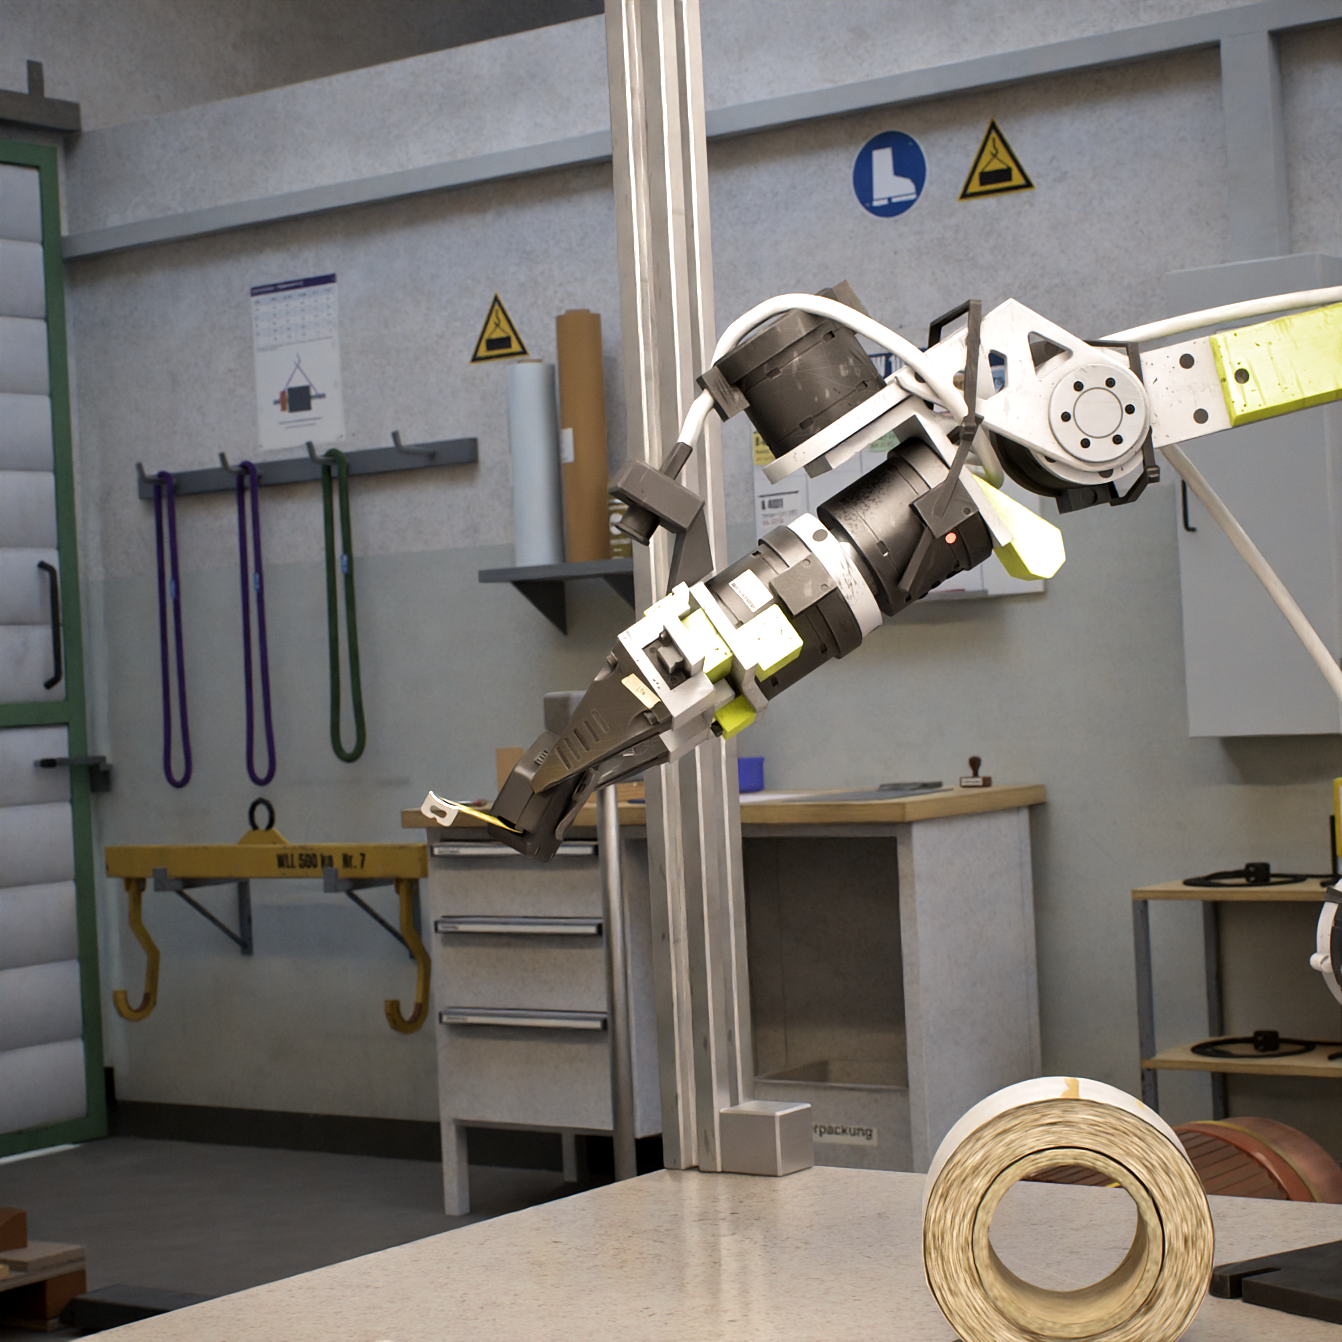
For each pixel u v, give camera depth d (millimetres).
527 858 6064
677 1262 1363
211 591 7354
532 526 6507
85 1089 7476
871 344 6140
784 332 1178
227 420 7301
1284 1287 1199
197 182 7338
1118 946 5832
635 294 1613
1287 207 5556
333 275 7064
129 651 7543
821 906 6183
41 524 7433
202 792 7397
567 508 6463
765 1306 1259
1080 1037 5890
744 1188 1548
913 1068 5532
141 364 7482
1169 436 1197
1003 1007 5779
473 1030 6169
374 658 7025
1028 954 5863
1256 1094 5660
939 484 1183
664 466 1200
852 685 6196
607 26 1619
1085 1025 5883
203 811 7397
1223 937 5692
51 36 7615
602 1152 6648
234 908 7341
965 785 5916
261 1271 5746
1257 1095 5659
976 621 6006
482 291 6782
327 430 7093
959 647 6033
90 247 7497
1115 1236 1371
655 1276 1334
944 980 5596
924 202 6050
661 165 1600
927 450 1195
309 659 7156
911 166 6064
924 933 5535
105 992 7632
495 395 6769
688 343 1606
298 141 7122
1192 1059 5391
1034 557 1203
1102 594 5828
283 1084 7256
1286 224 5549
